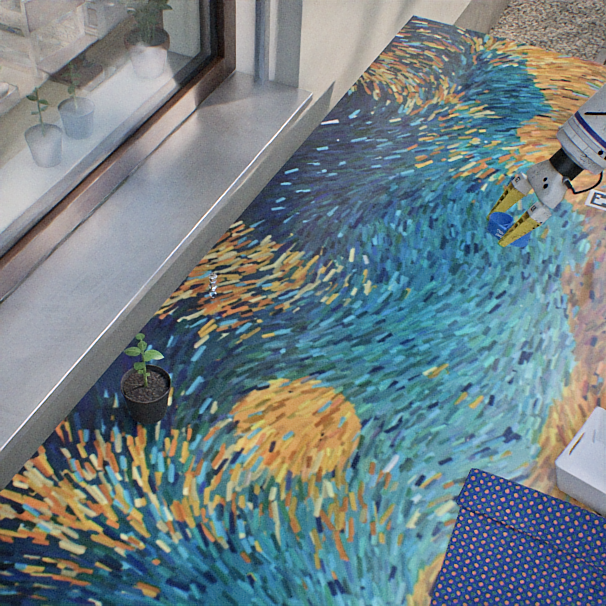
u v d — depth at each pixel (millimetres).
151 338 1689
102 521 1421
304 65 2349
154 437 1535
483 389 1630
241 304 1757
